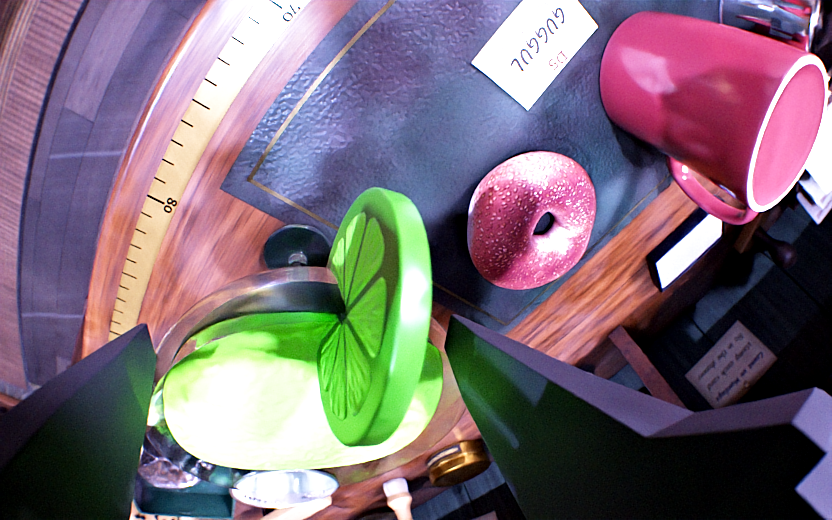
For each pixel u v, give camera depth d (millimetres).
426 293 52
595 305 310
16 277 629
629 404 53
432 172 167
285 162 136
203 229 140
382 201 61
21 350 778
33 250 633
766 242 293
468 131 157
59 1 266
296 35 101
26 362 824
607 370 439
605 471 51
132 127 623
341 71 118
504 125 160
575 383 60
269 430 102
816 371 274
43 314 775
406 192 170
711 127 106
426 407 130
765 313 341
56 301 784
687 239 273
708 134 109
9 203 492
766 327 336
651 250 283
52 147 507
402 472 436
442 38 121
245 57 98
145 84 569
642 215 245
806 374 283
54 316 809
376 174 157
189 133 108
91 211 696
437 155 161
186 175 119
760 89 80
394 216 56
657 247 279
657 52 115
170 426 84
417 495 541
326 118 130
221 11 81
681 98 113
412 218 57
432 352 110
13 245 569
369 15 105
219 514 305
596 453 52
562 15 124
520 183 162
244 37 93
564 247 210
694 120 112
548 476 62
